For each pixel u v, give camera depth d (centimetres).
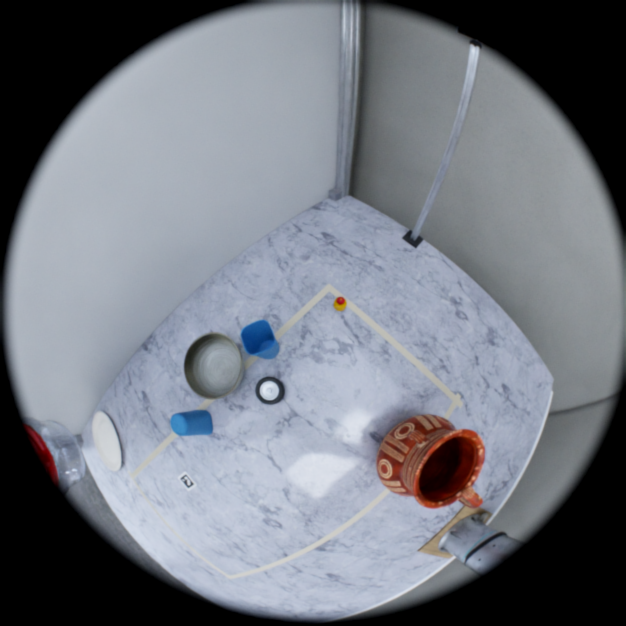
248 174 40.7
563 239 24.9
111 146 11.1
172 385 40.9
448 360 43.3
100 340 30.6
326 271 55.1
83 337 24.8
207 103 18.9
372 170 74.3
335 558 19.5
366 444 35.8
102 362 33.1
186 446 34.0
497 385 38.6
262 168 42.2
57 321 15.8
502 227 46.8
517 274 51.4
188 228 38.9
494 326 46.6
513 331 45.4
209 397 34.7
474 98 19.3
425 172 57.3
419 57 16.6
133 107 8.5
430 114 36.0
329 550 21.3
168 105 13.7
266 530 24.6
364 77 35.7
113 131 9.1
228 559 16.3
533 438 26.9
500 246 52.2
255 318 49.3
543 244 34.2
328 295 51.8
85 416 28.1
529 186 27.3
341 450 35.5
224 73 14.5
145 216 27.6
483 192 44.6
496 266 58.9
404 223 84.8
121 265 28.7
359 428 37.6
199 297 52.3
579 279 23.3
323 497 30.0
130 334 39.9
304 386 42.1
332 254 57.8
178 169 26.6
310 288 52.8
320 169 56.6
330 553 20.7
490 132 25.6
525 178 26.8
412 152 54.2
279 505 28.8
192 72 10.3
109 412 33.9
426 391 40.3
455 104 26.3
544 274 39.2
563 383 40.4
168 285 44.0
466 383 40.1
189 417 30.9
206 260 50.0
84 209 13.9
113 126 8.3
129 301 35.2
